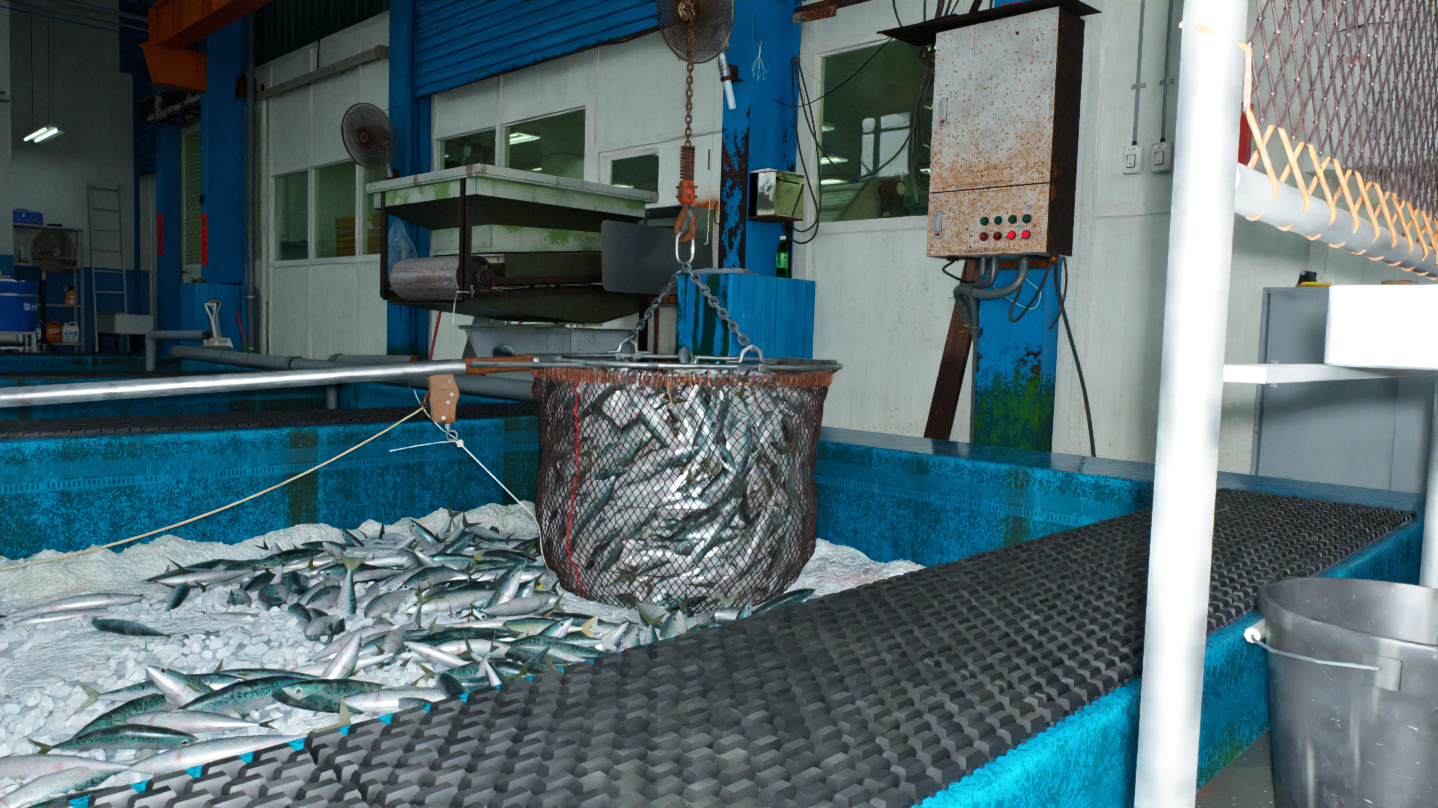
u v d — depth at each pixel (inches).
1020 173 163.69
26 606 104.49
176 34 395.21
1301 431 141.69
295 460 138.76
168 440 126.99
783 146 222.14
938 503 130.05
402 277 216.54
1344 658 39.53
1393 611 47.19
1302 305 141.17
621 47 266.39
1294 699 41.97
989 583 59.92
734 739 35.49
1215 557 68.99
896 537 134.92
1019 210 163.99
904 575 61.31
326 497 142.37
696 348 208.33
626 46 264.93
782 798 31.59
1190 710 22.84
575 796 30.77
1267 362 144.56
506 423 167.84
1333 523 84.65
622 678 41.42
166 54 412.74
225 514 132.58
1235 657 52.62
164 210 504.68
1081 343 177.77
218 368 316.98
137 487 124.83
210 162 431.20
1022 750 36.99
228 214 437.97
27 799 63.33
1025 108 162.76
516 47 288.55
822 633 49.46
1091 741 40.07
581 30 266.68
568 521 117.27
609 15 259.02
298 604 101.29
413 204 213.15
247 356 300.16
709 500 113.73
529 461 171.82
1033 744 37.58
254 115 431.39
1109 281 174.77
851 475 140.12
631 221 226.54
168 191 507.08
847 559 135.13
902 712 38.55
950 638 48.35
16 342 409.95
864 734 36.42
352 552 127.79
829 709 39.16
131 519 124.61
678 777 33.23
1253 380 22.65
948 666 44.46
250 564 120.79
